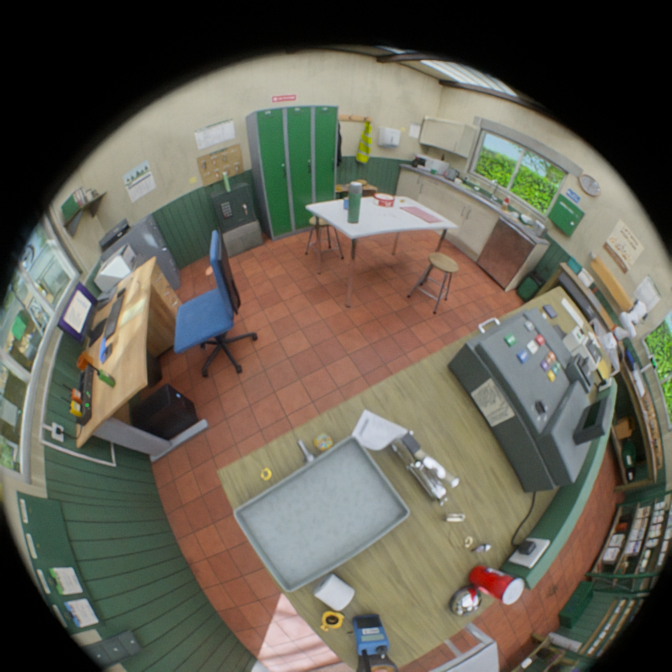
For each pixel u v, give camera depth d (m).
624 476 1.060
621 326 0.959
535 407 0.366
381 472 0.416
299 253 2.084
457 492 0.438
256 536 0.384
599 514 1.142
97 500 0.561
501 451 0.474
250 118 0.623
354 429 0.480
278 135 0.914
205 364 1.446
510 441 0.437
